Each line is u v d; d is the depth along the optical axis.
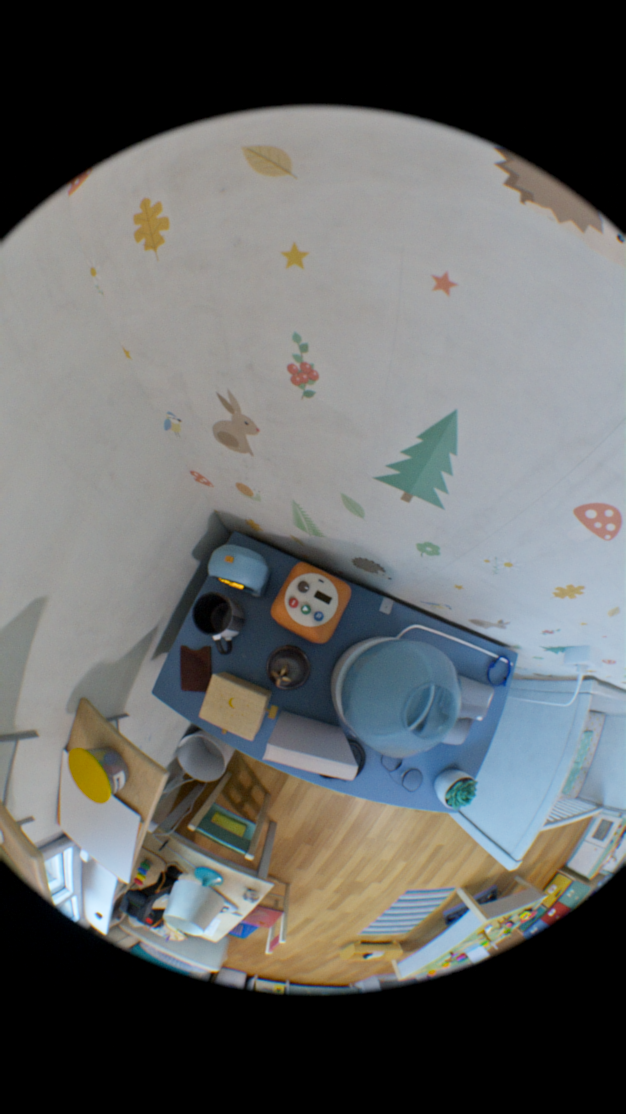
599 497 0.121
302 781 1.009
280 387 0.197
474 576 0.327
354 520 0.349
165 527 0.436
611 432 0.080
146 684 0.520
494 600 0.358
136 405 0.263
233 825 0.673
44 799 0.142
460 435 0.163
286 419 0.231
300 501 0.368
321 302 0.116
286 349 0.159
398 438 0.196
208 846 0.777
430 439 0.181
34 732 0.177
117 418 0.245
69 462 0.203
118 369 0.207
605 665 0.334
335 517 0.365
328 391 0.183
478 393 0.127
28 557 0.180
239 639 0.504
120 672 0.411
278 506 0.414
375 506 0.298
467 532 0.256
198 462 0.392
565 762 0.337
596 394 0.072
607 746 0.542
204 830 0.524
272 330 0.147
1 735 0.106
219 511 0.571
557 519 0.168
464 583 0.359
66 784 0.203
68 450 0.195
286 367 0.175
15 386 0.094
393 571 0.441
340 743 0.346
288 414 0.224
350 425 0.207
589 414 0.085
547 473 0.142
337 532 0.405
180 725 0.811
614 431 0.078
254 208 0.058
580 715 0.388
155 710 0.592
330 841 0.847
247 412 0.242
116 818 0.200
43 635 0.216
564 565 0.205
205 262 0.098
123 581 0.369
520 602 0.321
